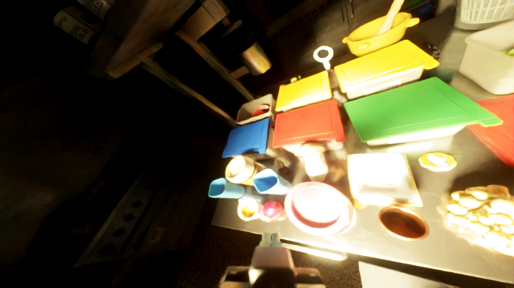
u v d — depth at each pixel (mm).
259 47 545
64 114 1438
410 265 724
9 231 1072
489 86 311
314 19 1586
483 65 318
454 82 352
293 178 418
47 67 1382
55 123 1378
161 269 1318
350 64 440
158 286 1228
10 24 1317
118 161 1614
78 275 1008
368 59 412
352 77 401
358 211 297
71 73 1555
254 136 470
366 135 308
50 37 1493
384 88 386
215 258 1277
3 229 1057
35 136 1271
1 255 1028
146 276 1131
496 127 261
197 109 1890
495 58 310
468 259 203
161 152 1368
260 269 107
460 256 208
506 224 170
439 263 213
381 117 314
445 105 265
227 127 2245
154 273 1158
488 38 373
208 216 1610
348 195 323
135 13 213
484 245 203
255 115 633
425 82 312
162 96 2151
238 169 397
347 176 348
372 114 329
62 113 1429
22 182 1165
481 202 203
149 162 1239
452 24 457
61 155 1355
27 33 1381
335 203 278
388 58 375
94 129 1579
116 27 233
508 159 236
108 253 943
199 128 2353
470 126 288
